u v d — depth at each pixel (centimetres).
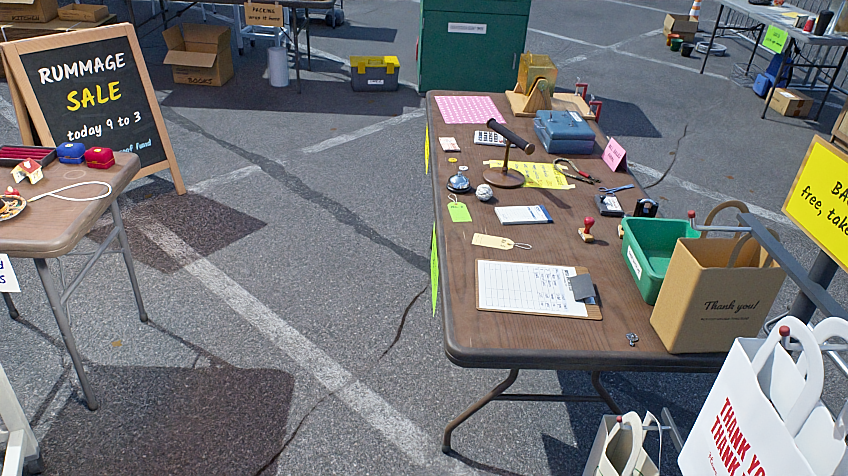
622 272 165.1
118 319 244.6
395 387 221.9
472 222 183.3
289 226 312.4
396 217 326.5
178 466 188.6
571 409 217.8
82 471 185.2
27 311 245.5
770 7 526.9
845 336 75.2
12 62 258.5
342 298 264.5
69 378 216.6
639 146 431.1
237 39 555.0
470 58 476.9
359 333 245.8
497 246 172.5
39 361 222.7
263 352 233.4
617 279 162.1
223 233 303.2
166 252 286.3
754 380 83.2
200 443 196.3
